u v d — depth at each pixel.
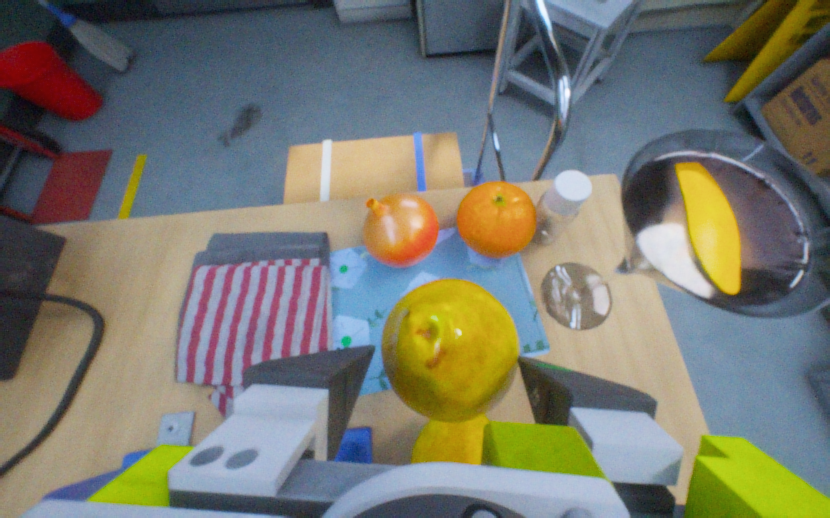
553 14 1.106
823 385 1.017
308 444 0.080
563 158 1.411
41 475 0.262
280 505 0.061
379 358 0.290
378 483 0.053
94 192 1.382
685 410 0.271
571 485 0.052
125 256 0.334
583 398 0.086
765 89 1.356
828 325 1.123
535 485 0.052
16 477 0.262
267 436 0.072
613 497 0.051
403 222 0.264
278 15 1.817
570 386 0.092
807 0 1.171
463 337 0.115
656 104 1.517
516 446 0.061
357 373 0.119
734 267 0.139
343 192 0.887
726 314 1.144
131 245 0.339
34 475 0.262
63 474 0.262
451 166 0.913
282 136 1.487
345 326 0.301
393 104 1.548
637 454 0.072
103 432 0.273
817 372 1.067
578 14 1.054
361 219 0.345
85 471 0.262
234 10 1.835
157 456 0.076
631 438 0.074
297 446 0.069
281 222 0.346
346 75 1.628
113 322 0.308
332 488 0.063
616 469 0.073
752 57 1.622
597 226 0.337
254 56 1.693
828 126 1.143
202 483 0.060
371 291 0.313
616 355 0.288
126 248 0.337
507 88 1.573
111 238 0.342
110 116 1.553
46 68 1.340
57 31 1.667
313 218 0.347
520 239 0.271
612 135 1.453
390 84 1.598
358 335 0.298
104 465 0.264
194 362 0.275
